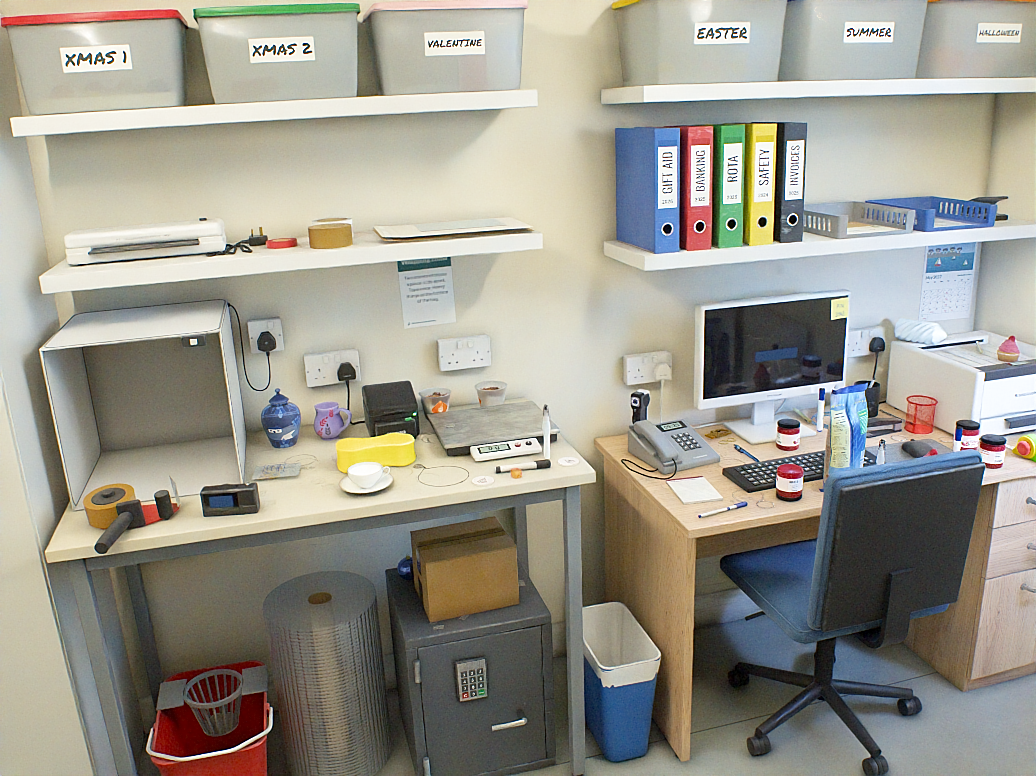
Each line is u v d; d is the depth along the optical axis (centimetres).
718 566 298.2
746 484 231.2
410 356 250.0
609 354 265.9
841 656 281.2
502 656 226.2
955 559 215.1
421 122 233.1
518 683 229.8
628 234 245.5
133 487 208.2
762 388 263.9
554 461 213.9
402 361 249.8
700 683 272.1
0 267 179.8
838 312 263.5
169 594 250.7
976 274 293.3
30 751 194.8
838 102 262.7
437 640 219.9
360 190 233.9
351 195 233.6
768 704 260.6
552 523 276.8
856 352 285.0
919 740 241.6
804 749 241.2
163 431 234.7
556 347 260.8
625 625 254.8
